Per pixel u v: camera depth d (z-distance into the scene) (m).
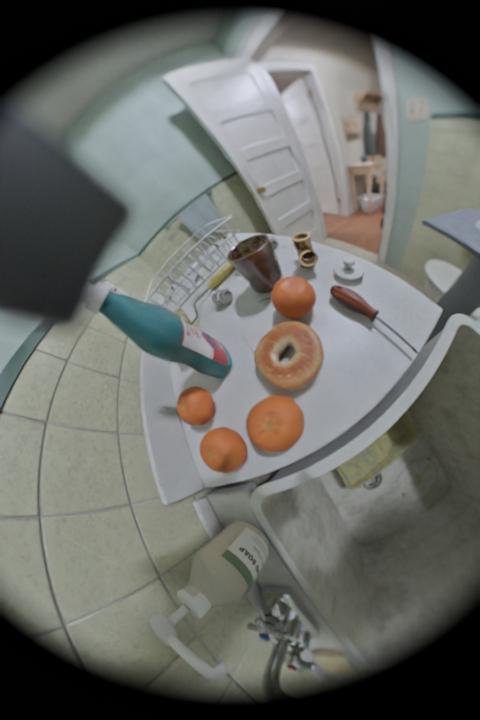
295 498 0.157
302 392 0.148
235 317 0.255
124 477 0.101
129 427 0.162
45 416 0.057
